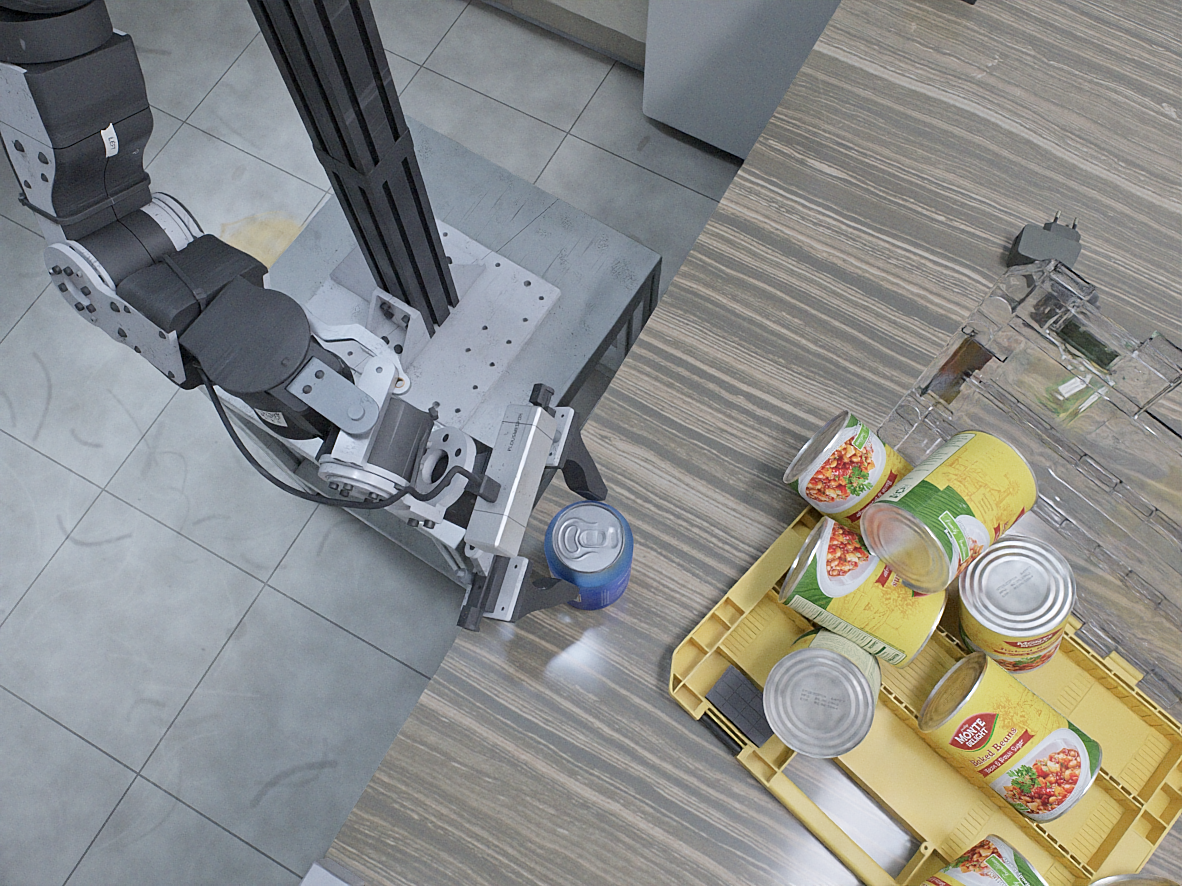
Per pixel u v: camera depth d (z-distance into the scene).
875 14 0.996
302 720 1.462
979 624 0.674
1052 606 0.660
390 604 1.521
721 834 0.733
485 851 0.730
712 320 0.879
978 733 0.679
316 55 0.700
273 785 1.431
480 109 1.838
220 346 0.550
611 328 1.159
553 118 1.831
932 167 0.933
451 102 1.844
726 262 0.899
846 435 0.728
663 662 0.776
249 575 1.538
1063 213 0.915
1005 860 0.647
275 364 0.544
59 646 1.501
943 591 0.700
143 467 1.599
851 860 0.706
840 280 0.892
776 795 0.725
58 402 1.639
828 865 0.725
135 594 1.528
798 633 0.782
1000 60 0.976
